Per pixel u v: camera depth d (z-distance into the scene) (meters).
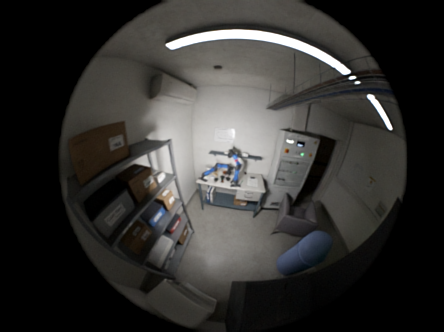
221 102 1.734
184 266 0.931
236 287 0.451
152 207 0.836
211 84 1.535
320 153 3.205
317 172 3.548
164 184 0.839
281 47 0.402
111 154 0.316
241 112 1.775
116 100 0.402
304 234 1.239
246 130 1.906
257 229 1.782
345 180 1.557
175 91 0.980
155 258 0.608
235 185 1.738
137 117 0.713
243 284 0.339
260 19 0.173
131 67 0.371
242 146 2.048
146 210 0.774
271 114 1.716
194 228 1.666
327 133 1.644
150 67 0.589
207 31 0.278
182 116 1.570
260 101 1.644
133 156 0.461
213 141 2.076
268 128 1.833
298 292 0.172
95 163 0.204
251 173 2.250
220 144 2.086
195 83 1.438
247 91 1.595
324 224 1.654
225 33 0.306
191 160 2.222
